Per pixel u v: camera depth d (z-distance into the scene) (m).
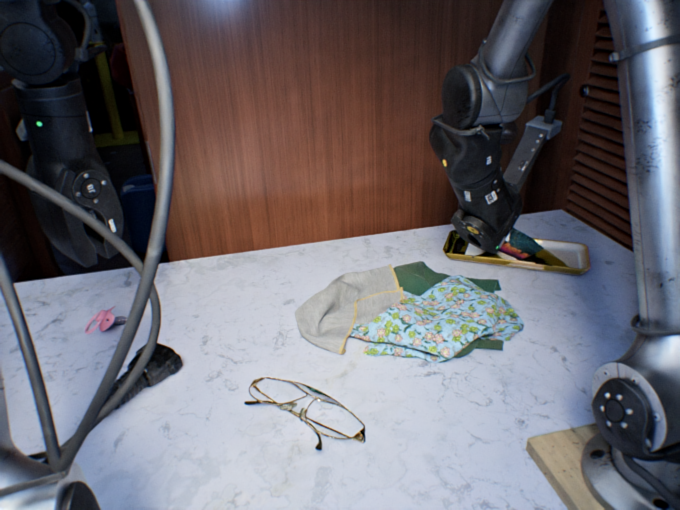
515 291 0.750
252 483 0.475
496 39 0.493
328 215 1.055
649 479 0.367
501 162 1.086
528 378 0.585
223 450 0.510
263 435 0.525
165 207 0.239
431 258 0.851
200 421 0.546
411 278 0.736
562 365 0.602
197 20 0.853
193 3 0.841
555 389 0.568
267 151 0.971
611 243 0.873
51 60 0.513
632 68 0.356
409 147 1.028
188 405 0.568
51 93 0.532
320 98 0.950
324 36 0.905
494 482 0.465
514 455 0.491
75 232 0.588
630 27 0.351
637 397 0.362
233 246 1.040
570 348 0.630
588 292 0.740
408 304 0.668
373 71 0.949
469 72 0.525
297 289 0.779
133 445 0.520
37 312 0.751
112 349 0.664
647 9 0.341
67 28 0.547
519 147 0.703
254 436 0.525
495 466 0.481
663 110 0.349
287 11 0.875
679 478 0.390
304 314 0.687
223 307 0.743
